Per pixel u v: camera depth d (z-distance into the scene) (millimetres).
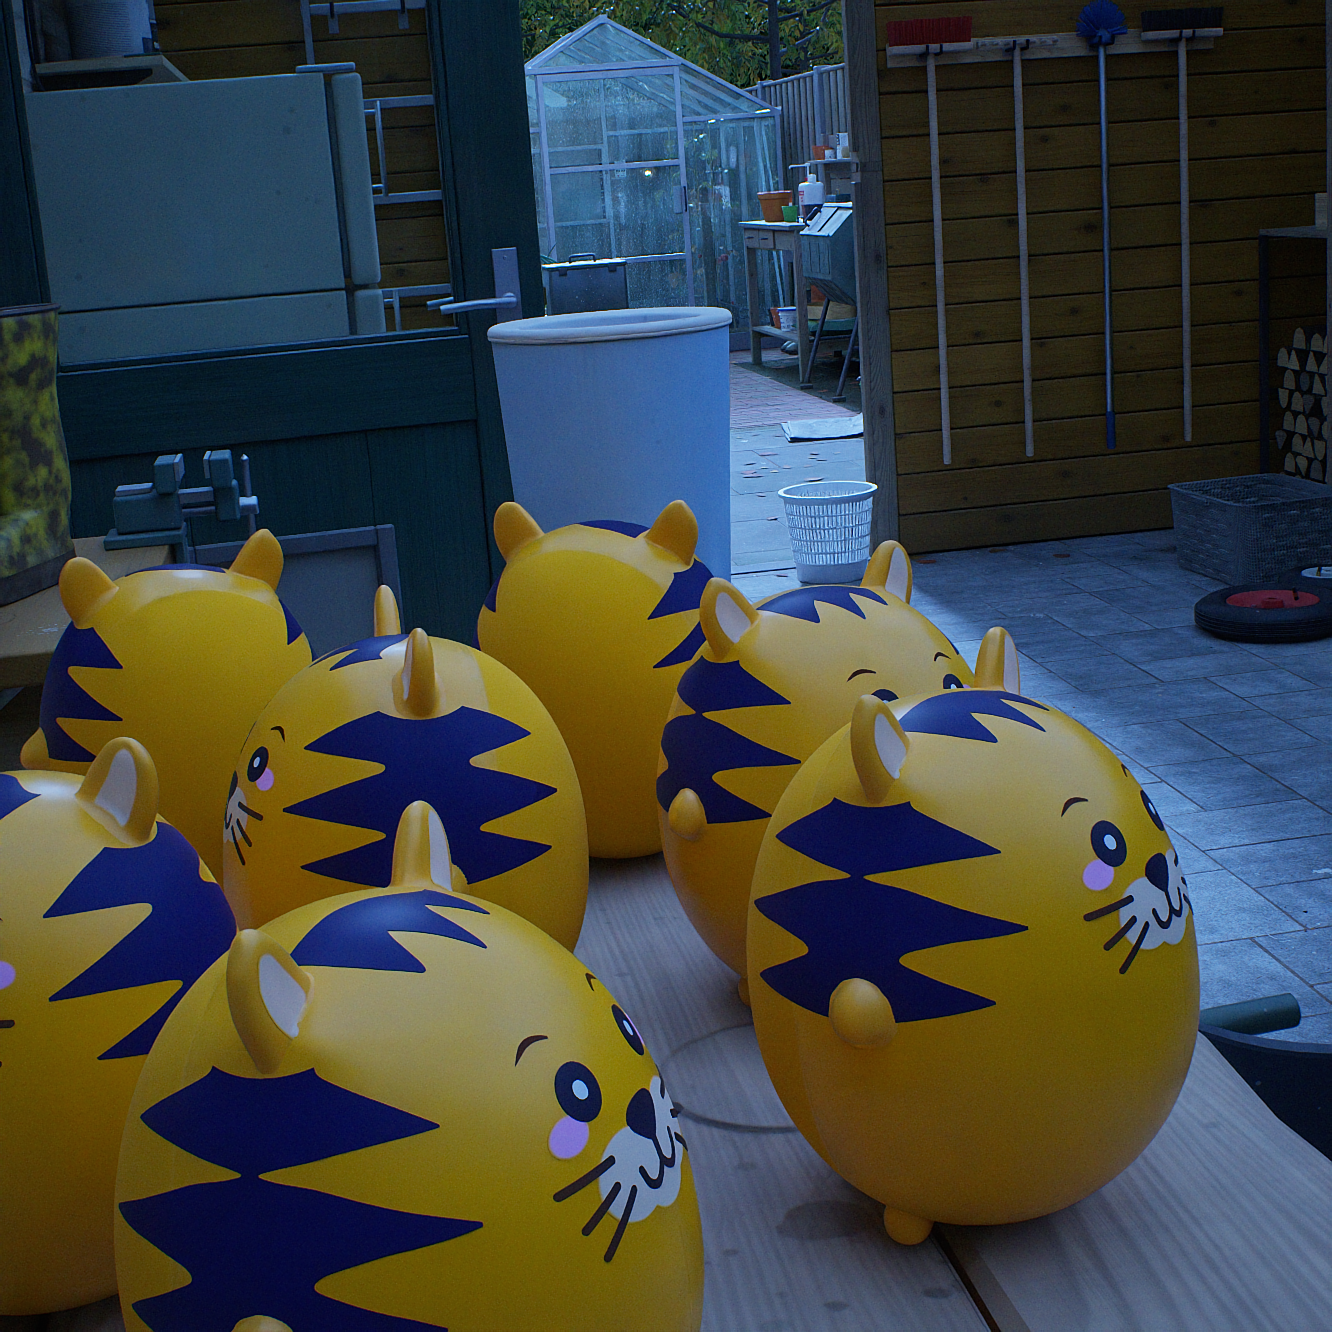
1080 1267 401
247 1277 280
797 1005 392
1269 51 6158
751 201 15396
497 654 624
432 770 472
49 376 1746
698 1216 321
